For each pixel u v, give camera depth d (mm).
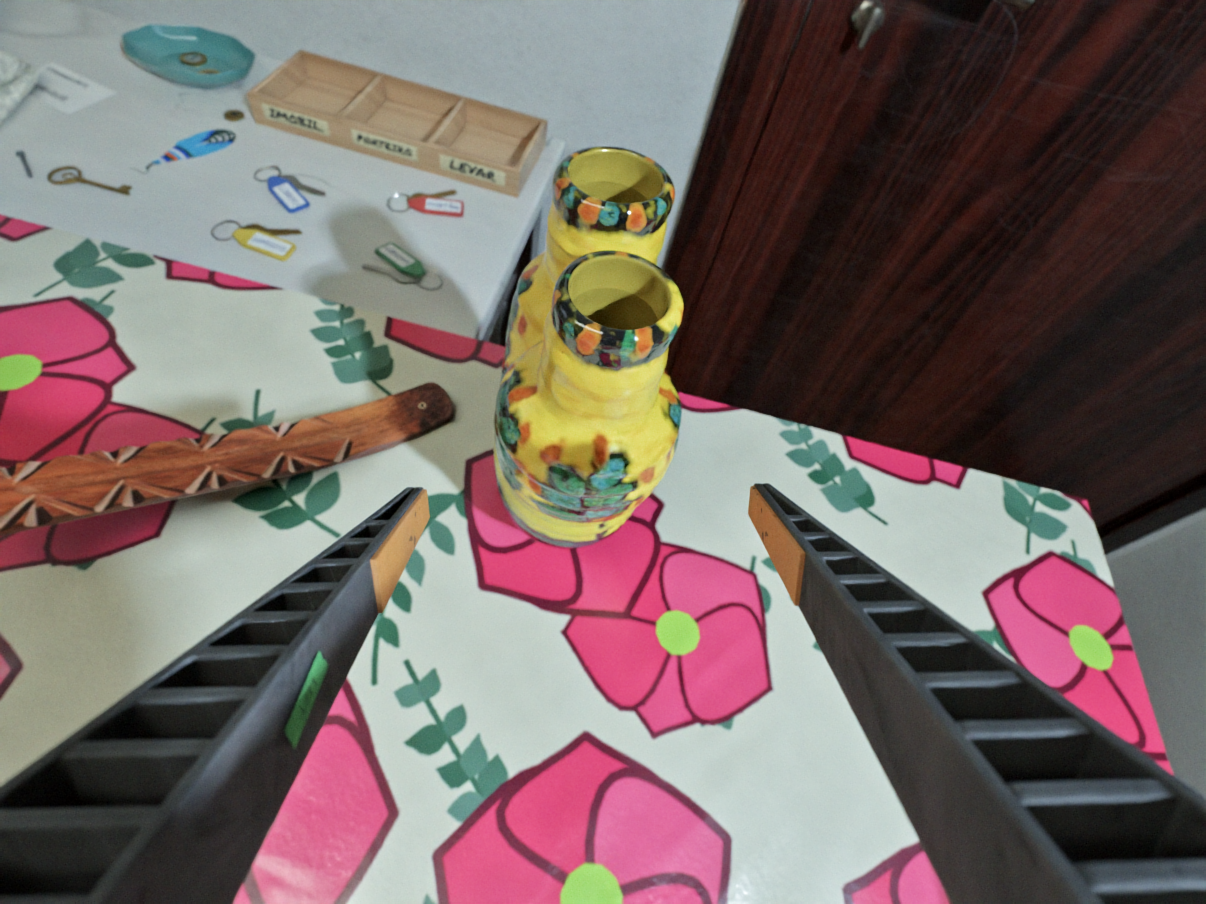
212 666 85
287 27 707
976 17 576
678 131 715
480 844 265
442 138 641
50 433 336
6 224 412
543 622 324
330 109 668
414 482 357
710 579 354
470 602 323
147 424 349
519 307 263
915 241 770
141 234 527
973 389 949
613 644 324
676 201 788
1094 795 62
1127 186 669
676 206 794
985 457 1071
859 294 850
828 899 276
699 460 401
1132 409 919
